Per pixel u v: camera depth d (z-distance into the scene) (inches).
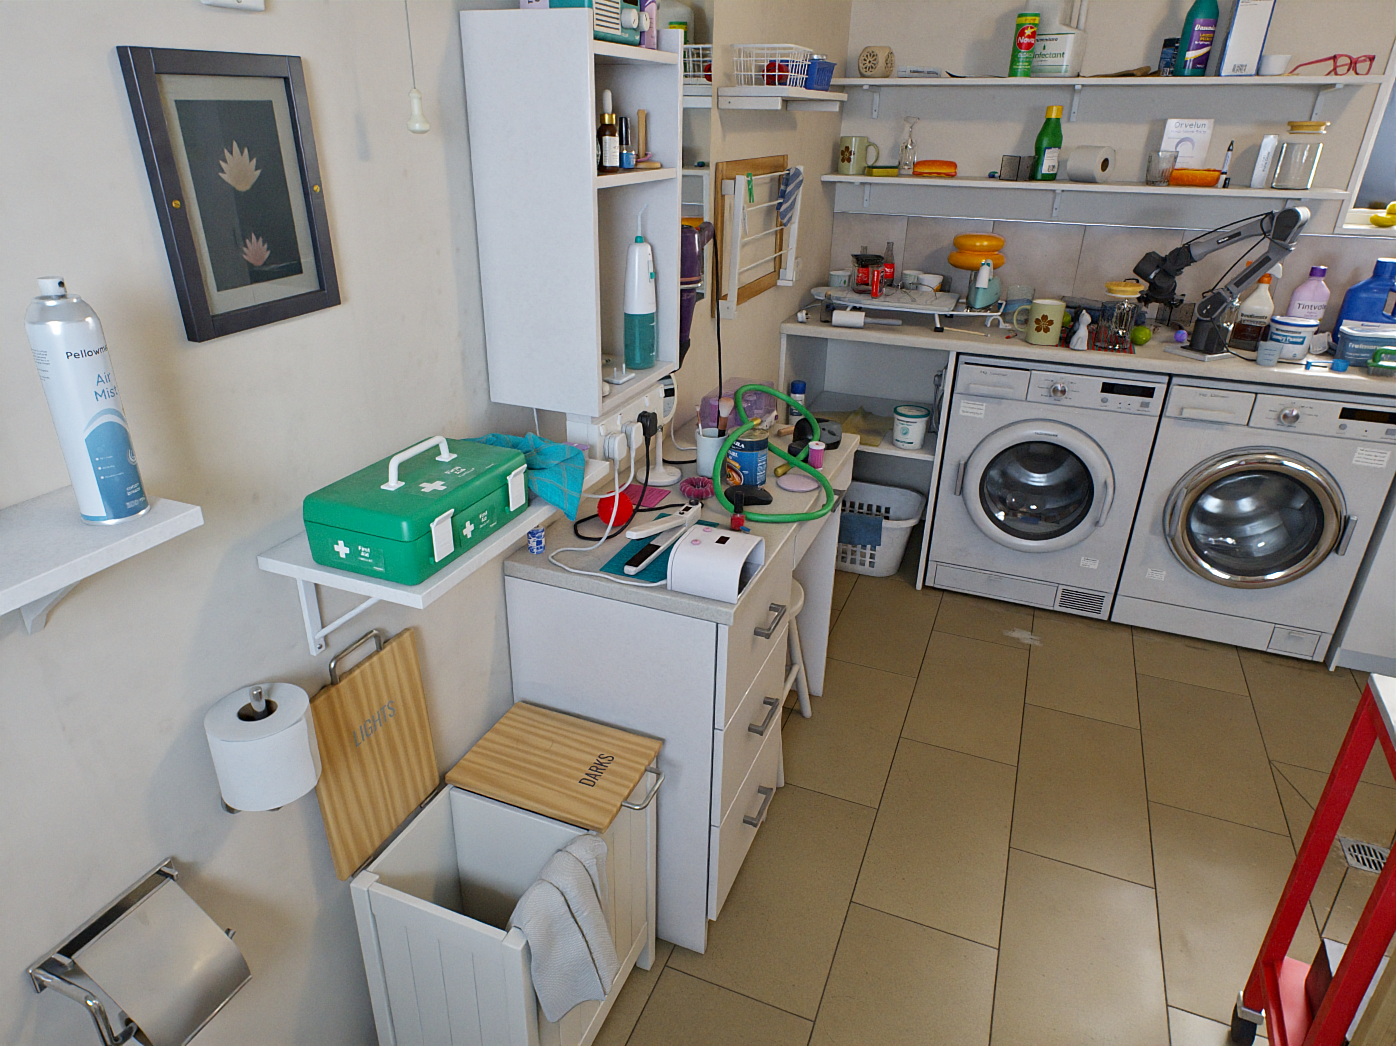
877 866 78.73
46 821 34.81
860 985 68.02
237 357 39.13
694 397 92.37
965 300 119.50
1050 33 109.29
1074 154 114.18
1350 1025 52.21
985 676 105.77
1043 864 79.34
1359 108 106.45
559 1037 54.42
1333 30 104.71
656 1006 66.13
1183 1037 64.82
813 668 100.34
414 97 42.66
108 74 32.07
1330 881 78.36
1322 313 106.05
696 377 91.89
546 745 60.24
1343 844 82.38
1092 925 73.50
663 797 65.32
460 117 50.20
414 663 53.35
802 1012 65.91
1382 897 45.21
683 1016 65.45
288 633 44.82
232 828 43.69
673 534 65.16
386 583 39.70
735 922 73.05
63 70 30.68
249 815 44.57
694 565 57.67
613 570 61.10
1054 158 116.21
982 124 121.73
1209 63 110.08
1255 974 62.09
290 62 38.24
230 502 40.12
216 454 38.99
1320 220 111.84
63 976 36.71
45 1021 36.35
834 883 76.92
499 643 64.24
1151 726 97.67
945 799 86.60
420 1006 52.84
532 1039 50.03
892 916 73.88
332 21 40.82
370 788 51.10
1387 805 87.20
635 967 69.09
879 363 139.56
